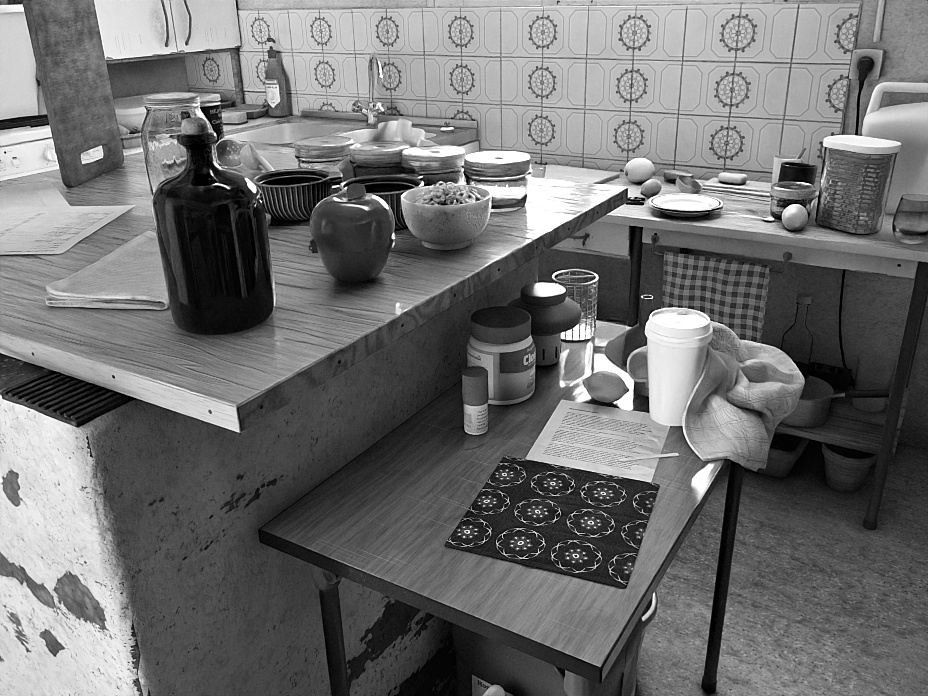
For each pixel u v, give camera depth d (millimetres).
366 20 2929
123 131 2820
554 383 1304
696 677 1672
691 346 1101
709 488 1031
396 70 2938
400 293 957
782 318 2543
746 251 2019
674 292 2131
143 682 887
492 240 1148
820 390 2145
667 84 2461
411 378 1230
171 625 901
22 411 796
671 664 1705
